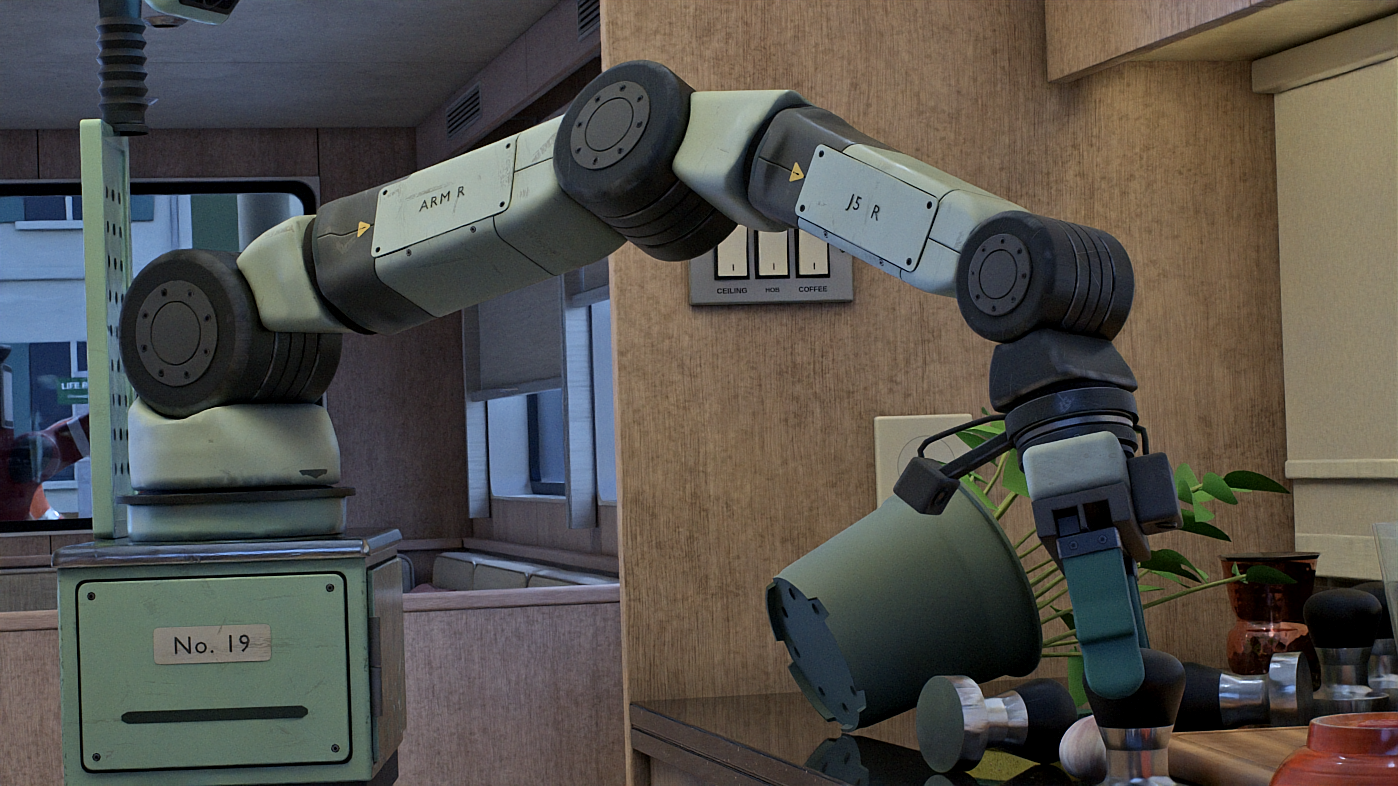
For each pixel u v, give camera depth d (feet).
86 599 5.941
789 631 6.393
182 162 21.915
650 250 5.671
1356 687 6.134
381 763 6.189
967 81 7.527
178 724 5.943
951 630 6.147
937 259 4.953
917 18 7.496
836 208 5.157
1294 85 7.515
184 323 6.098
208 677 5.945
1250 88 7.724
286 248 6.017
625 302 7.289
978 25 7.537
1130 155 7.635
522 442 21.495
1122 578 4.576
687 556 7.316
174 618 5.945
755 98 5.378
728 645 7.338
